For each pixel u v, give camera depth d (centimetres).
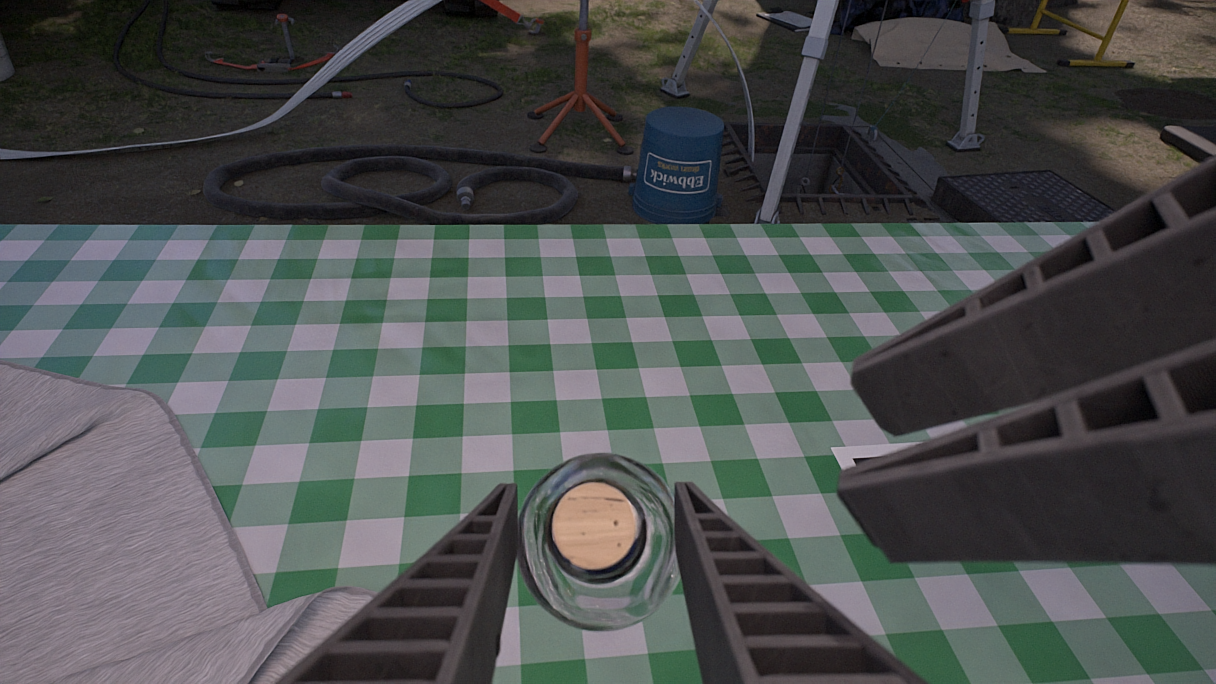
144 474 40.9
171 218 231.3
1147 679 35.5
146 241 59.5
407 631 10.6
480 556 12.5
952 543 10.0
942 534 10.0
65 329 50.3
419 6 270.2
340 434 44.4
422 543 38.7
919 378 12.3
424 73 345.8
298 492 40.8
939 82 390.0
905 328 57.0
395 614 10.6
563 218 248.5
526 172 265.5
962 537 9.9
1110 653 36.5
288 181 256.0
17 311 51.5
